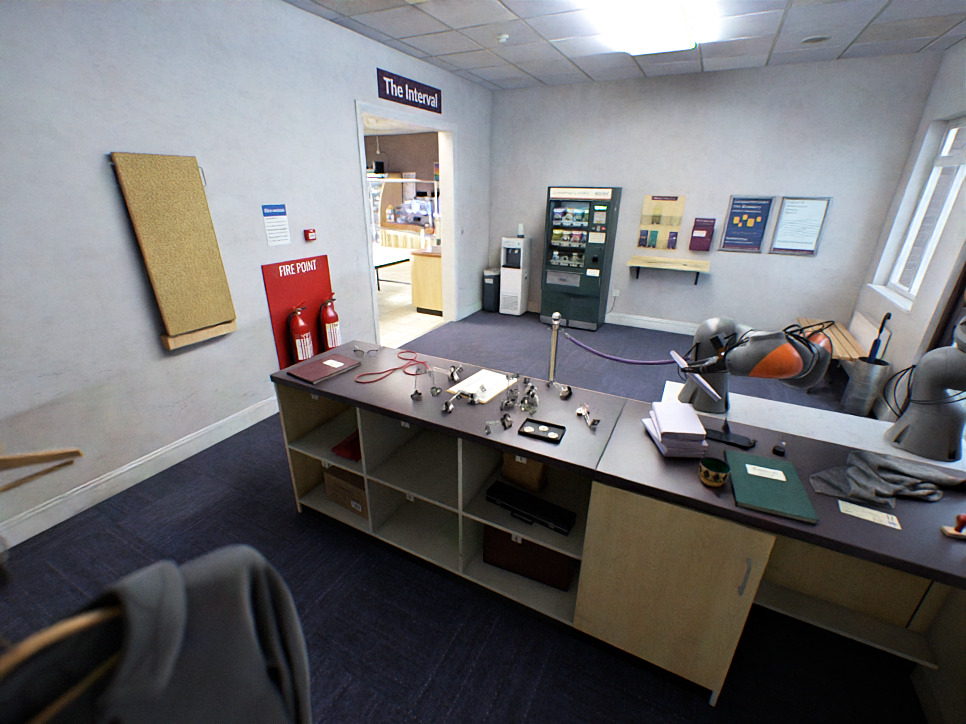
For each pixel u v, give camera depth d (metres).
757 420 2.022
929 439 1.746
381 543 2.286
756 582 1.355
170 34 2.494
